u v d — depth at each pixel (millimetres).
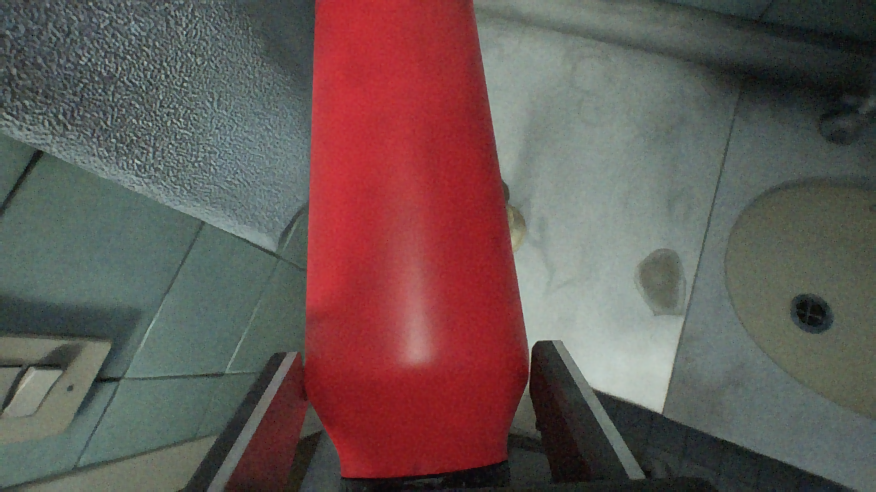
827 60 563
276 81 302
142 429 415
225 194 316
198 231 404
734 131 609
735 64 620
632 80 647
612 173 611
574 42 675
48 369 293
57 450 334
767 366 524
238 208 335
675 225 582
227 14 247
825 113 597
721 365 530
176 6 222
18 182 255
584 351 550
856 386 641
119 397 376
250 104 293
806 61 575
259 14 270
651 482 67
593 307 564
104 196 305
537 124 643
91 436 363
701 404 520
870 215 638
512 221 552
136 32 213
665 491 65
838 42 548
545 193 613
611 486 66
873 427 496
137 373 387
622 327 553
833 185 600
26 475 317
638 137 621
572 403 101
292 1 344
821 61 567
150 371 401
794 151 592
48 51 186
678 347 541
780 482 1196
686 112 624
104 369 352
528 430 1298
